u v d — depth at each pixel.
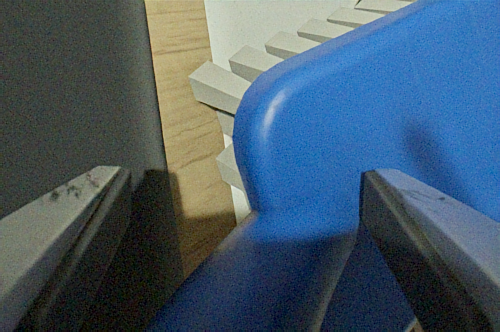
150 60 0.092
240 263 0.053
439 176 0.079
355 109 0.070
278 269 0.052
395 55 0.075
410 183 0.059
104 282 0.076
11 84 0.070
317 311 0.053
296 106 0.064
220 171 0.098
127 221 0.062
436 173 0.079
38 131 0.072
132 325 0.080
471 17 0.087
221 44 0.109
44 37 0.076
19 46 0.072
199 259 0.093
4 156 0.068
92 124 0.080
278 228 0.059
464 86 0.084
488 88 0.088
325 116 0.067
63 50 0.078
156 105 0.091
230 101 0.080
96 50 0.083
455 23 0.084
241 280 0.050
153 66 0.092
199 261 0.093
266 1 0.126
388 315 0.071
